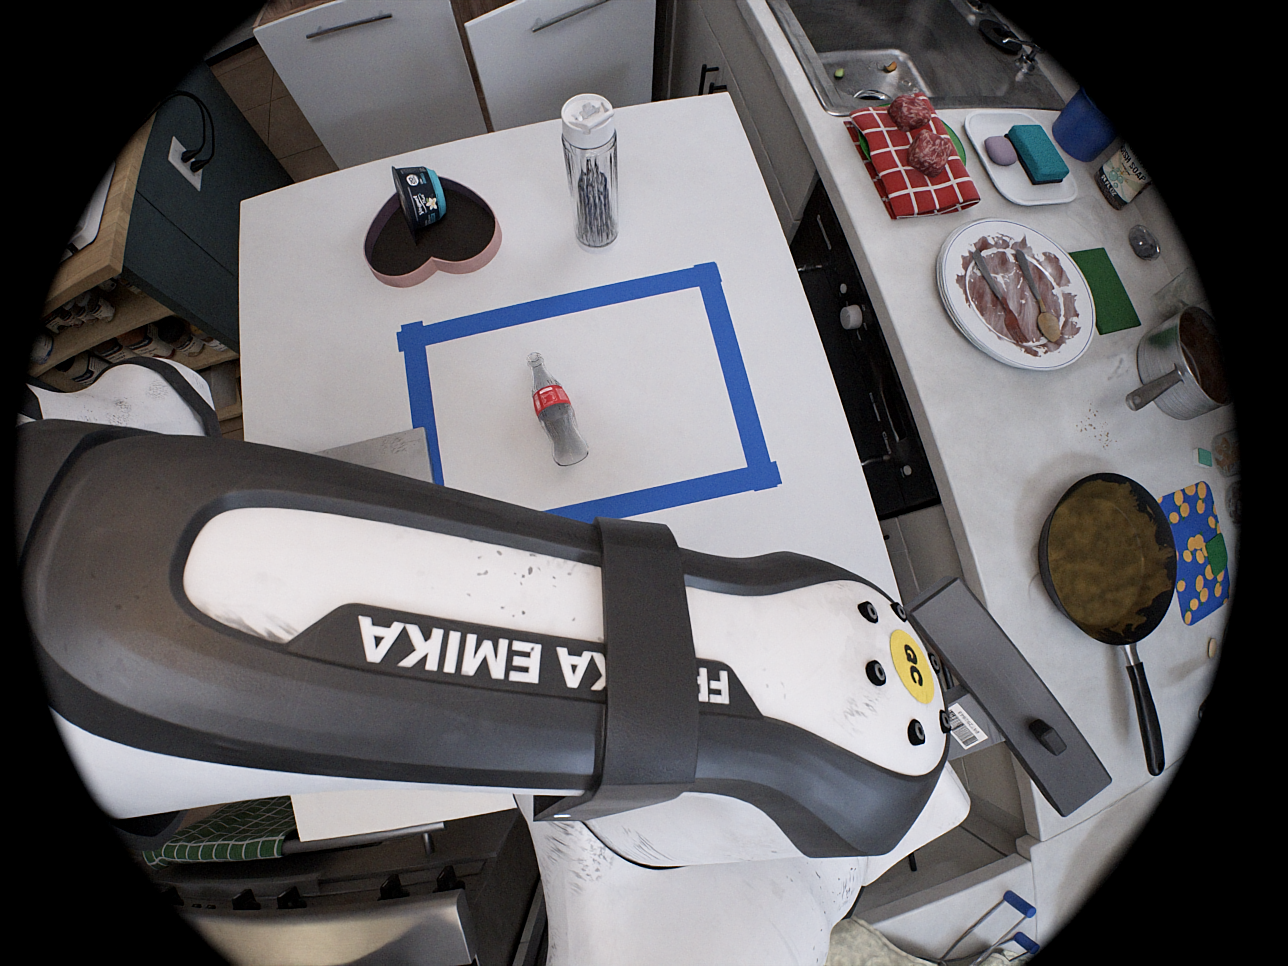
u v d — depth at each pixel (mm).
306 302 819
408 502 106
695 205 847
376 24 1117
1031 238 758
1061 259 750
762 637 136
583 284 821
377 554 98
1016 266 762
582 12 1107
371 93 1314
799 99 834
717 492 762
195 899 758
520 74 1177
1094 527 699
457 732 89
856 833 132
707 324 809
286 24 1041
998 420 732
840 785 128
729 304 815
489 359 799
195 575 80
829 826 129
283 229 846
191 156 1057
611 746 100
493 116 1244
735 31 1009
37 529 70
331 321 813
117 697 67
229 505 88
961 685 252
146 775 76
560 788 104
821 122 825
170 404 388
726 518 756
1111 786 637
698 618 130
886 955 578
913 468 832
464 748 89
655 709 104
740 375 794
